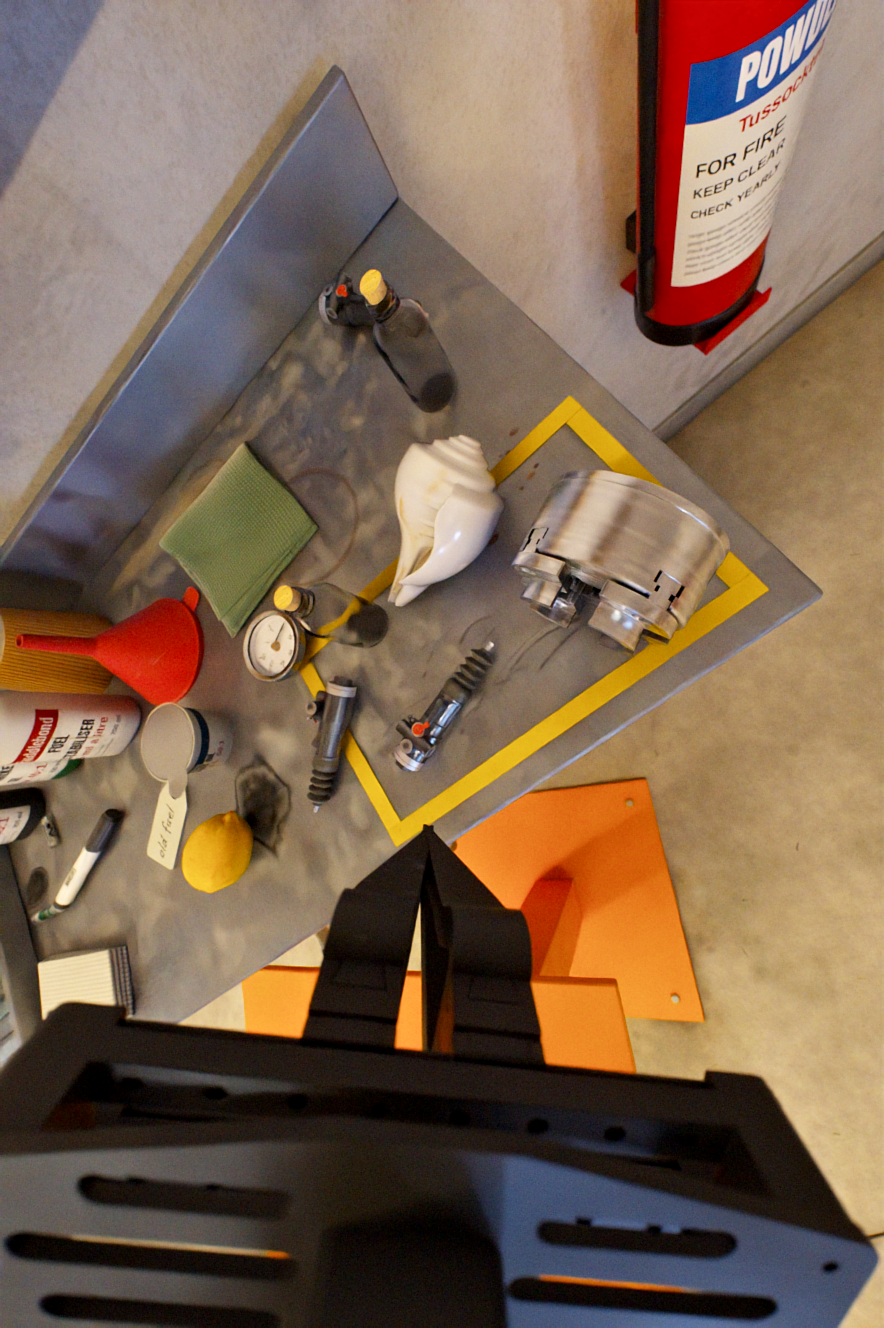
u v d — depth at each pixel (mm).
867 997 893
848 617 952
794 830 961
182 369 409
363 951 103
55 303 359
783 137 403
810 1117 914
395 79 361
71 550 490
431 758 339
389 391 381
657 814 1068
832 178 712
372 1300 62
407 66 358
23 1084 74
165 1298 72
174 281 387
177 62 299
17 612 445
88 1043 81
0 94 274
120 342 400
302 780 386
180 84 307
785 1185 76
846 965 909
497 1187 66
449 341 361
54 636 380
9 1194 66
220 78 314
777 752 983
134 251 359
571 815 1135
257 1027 511
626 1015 1051
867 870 908
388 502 373
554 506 226
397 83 363
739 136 389
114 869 478
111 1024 84
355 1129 64
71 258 344
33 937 528
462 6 348
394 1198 66
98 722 438
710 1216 68
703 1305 75
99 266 356
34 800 529
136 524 506
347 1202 66
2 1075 75
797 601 254
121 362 412
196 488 472
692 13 327
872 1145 873
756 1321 74
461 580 340
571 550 210
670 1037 1022
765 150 404
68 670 467
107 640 410
